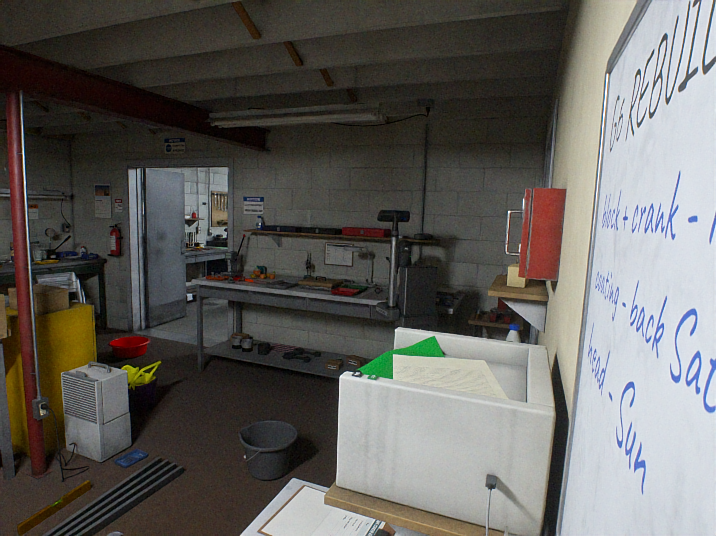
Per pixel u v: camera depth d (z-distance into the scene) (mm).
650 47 299
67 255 5389
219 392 3729
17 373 2582
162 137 4871
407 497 759
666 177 244
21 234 2285
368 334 4207
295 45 2381
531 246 1151
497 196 3638
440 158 3776
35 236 5131
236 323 4677
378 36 2208
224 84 3049
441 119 3738
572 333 733
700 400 174
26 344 2359
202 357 4164
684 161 216
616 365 330
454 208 3778
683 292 204
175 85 3206
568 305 834
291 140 4283
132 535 2055
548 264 1140
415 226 3923
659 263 245
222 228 8369
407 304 2875
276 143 4348
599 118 619
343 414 788
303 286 3793
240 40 2044
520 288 1617
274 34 1976
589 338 468
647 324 257
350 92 3049
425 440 735
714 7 187
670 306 221
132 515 2192
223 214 8331
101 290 5340
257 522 1153
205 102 3609
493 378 916
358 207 4102
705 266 181
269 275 4302
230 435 3030
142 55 2270
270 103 3386
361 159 4039
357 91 3119
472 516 719
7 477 2406
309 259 4358
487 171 3645
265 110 2880
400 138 3884
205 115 3561
